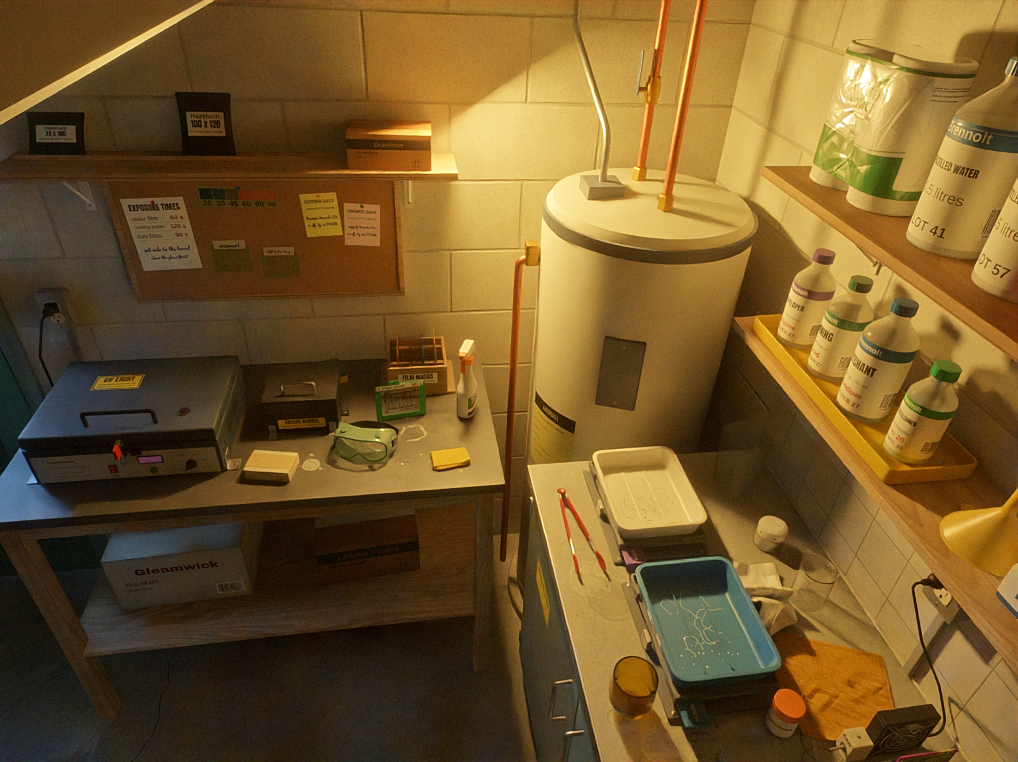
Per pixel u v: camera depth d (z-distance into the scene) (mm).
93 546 2357
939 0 1122
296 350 2049
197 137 1624
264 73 1606
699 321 1573
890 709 1089
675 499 1546
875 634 1326
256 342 2012
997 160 872
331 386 1798
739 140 1801
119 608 1951
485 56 1661
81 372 1730
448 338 2110
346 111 1683
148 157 1603
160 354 1985
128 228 1752
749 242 1543
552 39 1663
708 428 2078
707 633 1260
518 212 1907
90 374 1725
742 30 1721
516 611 2365
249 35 1557
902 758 1039
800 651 1284
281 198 1770
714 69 1766
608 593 1374
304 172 1591
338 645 2238
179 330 1951
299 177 1591
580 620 1318
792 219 1574
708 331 1611
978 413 1085
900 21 1210
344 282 1934
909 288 1220
